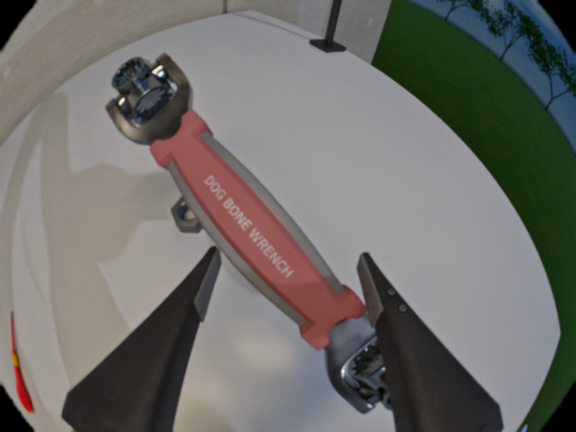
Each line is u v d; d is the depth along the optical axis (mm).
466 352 165
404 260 210
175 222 188
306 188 236
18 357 78
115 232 193
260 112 285
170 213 209
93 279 167
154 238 196
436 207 244
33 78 250
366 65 399
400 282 199
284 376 155
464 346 169
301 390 150
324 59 385
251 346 164
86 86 327
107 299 162
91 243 183
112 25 361
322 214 224
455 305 190
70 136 250
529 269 218
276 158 250
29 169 213
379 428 131
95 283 166
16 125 293
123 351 51
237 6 570
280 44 407
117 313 158
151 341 58
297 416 138
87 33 313
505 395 125
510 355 155
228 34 431
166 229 201
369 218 227
